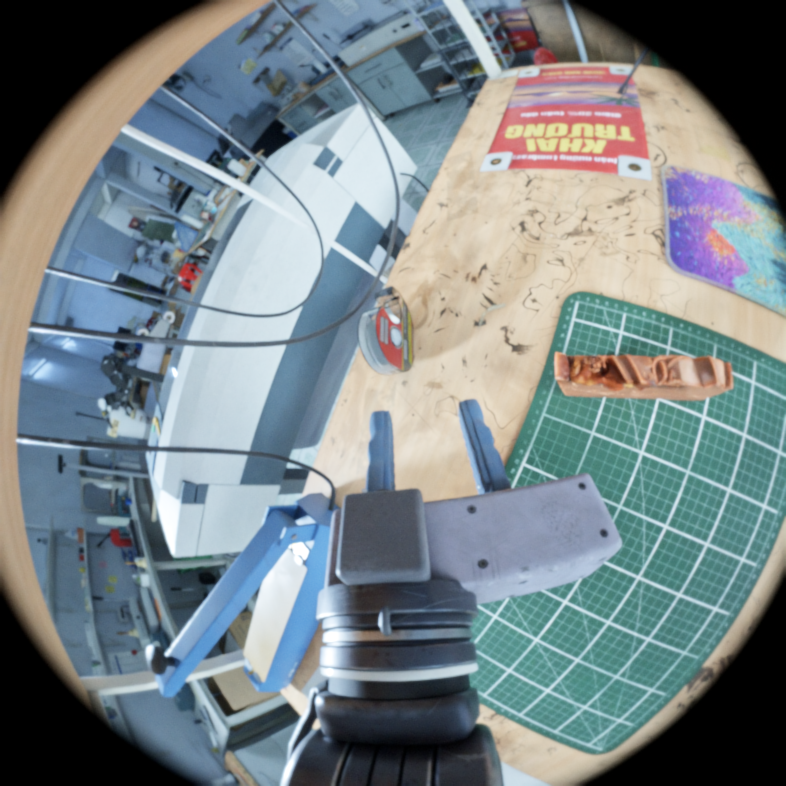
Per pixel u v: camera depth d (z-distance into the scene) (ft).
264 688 1.002
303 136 1.767
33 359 10.085
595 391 0.645
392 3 3.166
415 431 1.056
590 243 0.786
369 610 0.261
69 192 0.249
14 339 0.246
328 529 0.969
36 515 3.769
